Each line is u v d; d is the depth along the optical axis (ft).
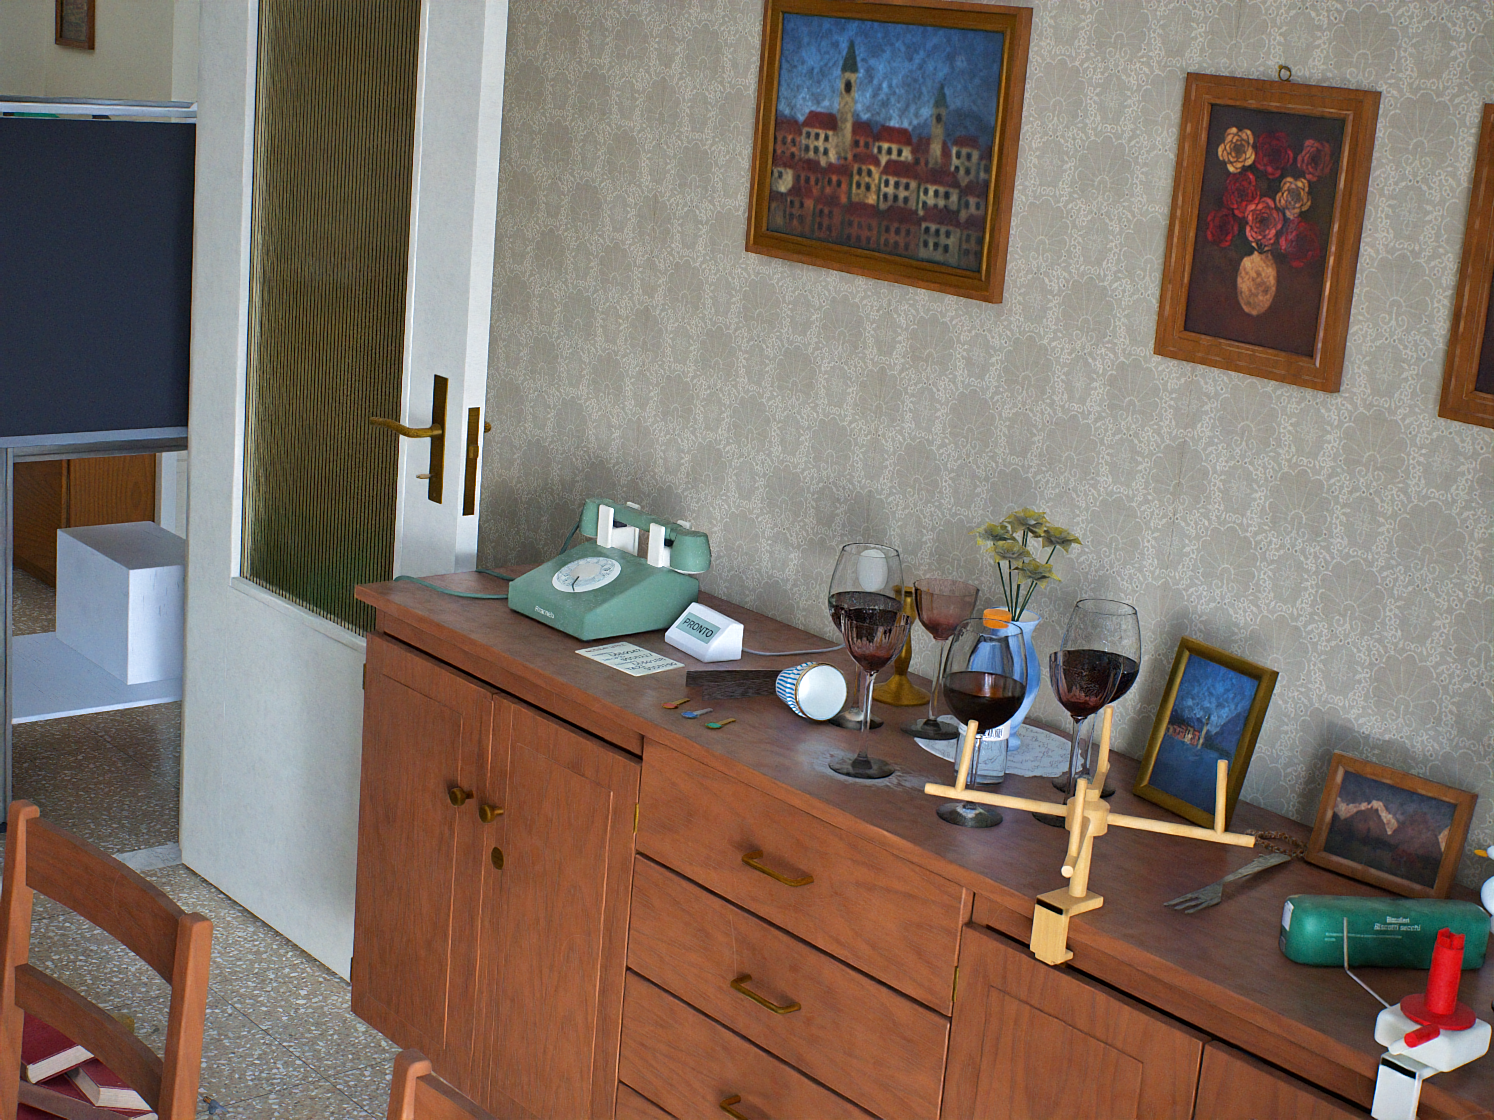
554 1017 9.930
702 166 11.005
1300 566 8.566
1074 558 9.425
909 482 10.125
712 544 11.221
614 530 10.721
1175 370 8.930
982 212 9.597
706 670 9.672
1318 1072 6.922
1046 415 9.468
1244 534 8.751
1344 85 8.216
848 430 10.395
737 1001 8.956
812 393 10.558
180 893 13.974
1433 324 8.032
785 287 10.630
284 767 13.233
